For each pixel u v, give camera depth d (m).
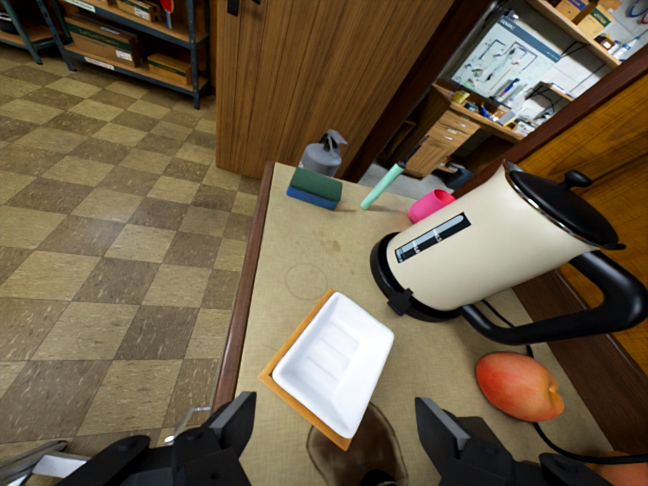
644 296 0.175
